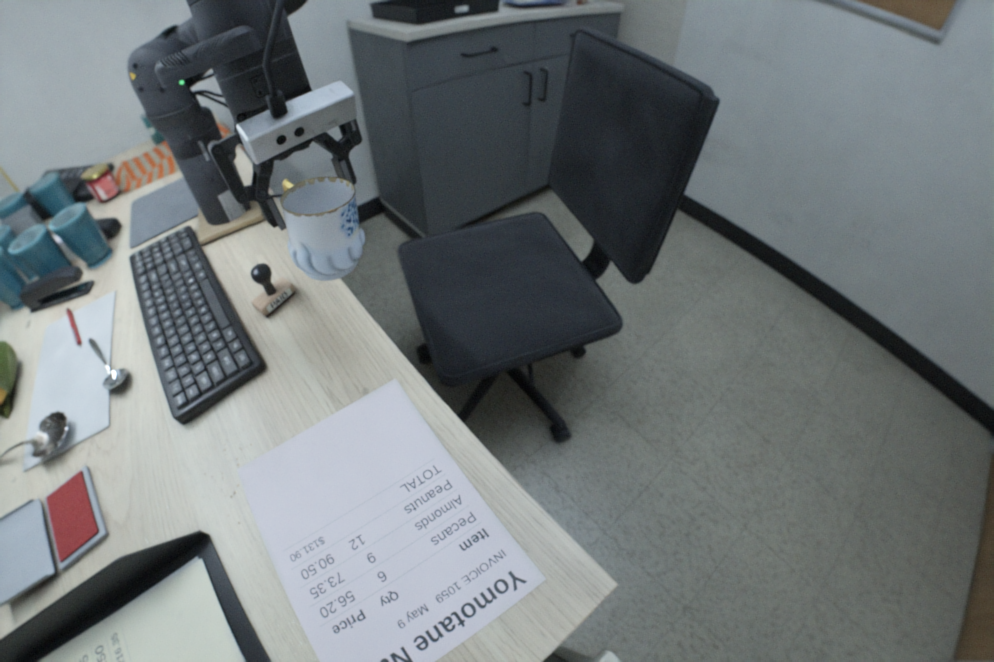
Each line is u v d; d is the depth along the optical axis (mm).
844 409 1251
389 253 1740
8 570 275
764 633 827
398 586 338
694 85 559
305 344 517
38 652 245
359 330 533
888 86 993
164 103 480
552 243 1073
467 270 1009
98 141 927
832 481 1084
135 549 331
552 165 1035
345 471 409
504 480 410
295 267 612
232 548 347
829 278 1517
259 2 239
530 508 391
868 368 1365
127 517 352
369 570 346
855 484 1069
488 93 1381
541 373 1365
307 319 544
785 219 1562
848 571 901
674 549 993
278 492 389
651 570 961
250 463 408
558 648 518
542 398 1197
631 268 834
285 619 310
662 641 841
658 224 732
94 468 383
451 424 451
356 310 555
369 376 488
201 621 292
